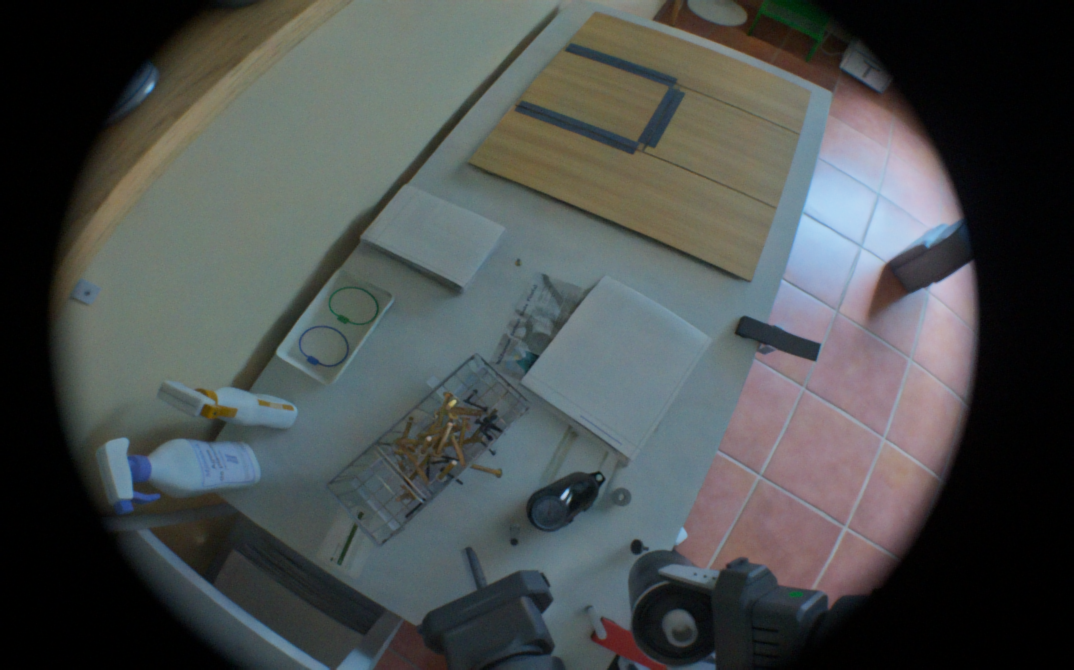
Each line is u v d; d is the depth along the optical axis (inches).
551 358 26.24
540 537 23.05
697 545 52.15
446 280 27.47
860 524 51.95
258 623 19.40
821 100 34.48
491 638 11.76
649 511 23.42
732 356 26.44
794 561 50.84
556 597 21.93
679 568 12.30
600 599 21.84
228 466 21.51
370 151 27.26
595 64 34.90
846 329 61.90
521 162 31.16
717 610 9.81
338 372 25.54
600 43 35.94
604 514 23.42
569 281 28.35
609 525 23.21
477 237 28.22
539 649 11.66
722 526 52.86
